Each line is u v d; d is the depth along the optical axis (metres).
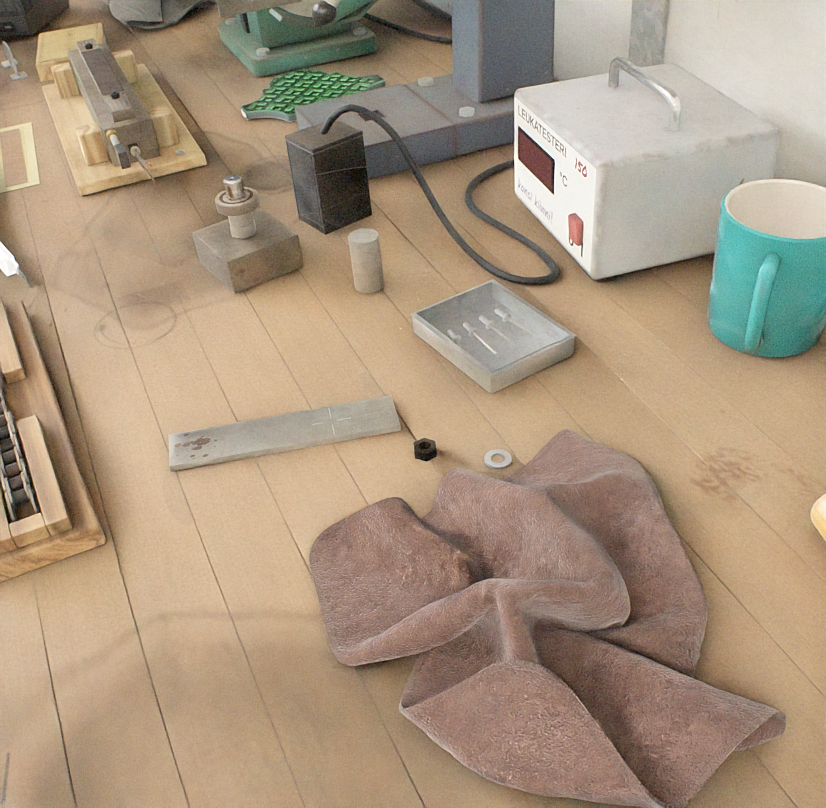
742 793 0.387
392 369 0.627
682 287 0.677
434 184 0.824
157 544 0.521
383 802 0.397
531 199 0.745
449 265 0.721
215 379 0.632
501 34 0.833
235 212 0.691
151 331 0.680
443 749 0.414
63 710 0.442
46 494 0.520
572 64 0.984
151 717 0.436
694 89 0.696
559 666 0.429
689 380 0.597
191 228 0.794
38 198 0.862
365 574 0.490
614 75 0.701
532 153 0.713
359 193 0.768
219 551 0.514
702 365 0.608
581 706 0.389
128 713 0.439
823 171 0.706
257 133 0.935
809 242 0.541
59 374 0.649
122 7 1.190
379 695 0.438
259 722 0.431
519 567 0.477
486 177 0.828
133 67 1.028
